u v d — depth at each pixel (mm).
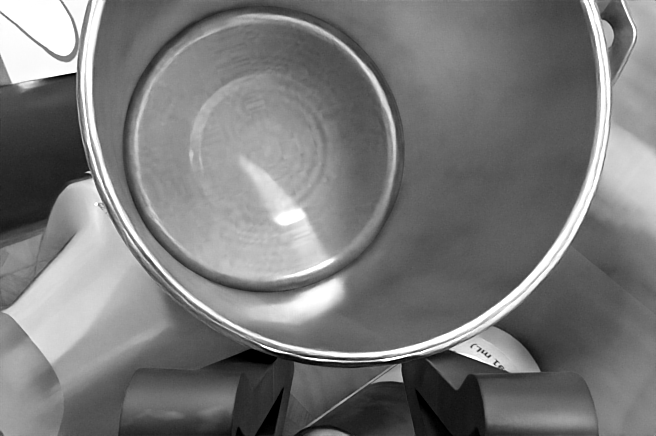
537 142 238
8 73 463
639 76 392
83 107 184
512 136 256
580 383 158
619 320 430
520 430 153
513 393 155
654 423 434
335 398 568
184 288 189
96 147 185
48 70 480
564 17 216
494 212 253
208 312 190
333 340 215
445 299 231
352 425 381
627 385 437
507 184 252
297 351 193
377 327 230
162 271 188
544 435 153
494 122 270
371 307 263
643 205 407
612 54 343
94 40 185
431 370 194
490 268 228
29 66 472
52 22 495
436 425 203
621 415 444
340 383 561
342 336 222
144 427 152
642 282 417
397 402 398
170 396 154
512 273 213
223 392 155
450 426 178
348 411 393
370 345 205
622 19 337
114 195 186
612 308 431
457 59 288
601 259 427
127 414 153
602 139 207
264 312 267
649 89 391
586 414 154
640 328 424
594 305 436
